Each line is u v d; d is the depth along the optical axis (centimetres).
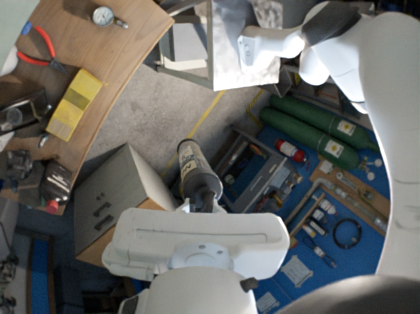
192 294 9.2
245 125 230.4
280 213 189.9
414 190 8.7
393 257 8.1
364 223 125.3
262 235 18.4
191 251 15.7
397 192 10.3
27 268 102.9
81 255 97.1
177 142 190.4
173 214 20.9
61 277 164.3
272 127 224.4
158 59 138.3
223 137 220.8
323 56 23.3
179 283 10.2
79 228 113.1
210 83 75.2
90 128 58.5
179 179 204.5
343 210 144.9
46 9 30.9
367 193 128.4
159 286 10.6
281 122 203.8
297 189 187.3
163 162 193.5
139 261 15.2
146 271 14.1
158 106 160.2
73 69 45.9
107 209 113.6
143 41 53.4
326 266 133.5
